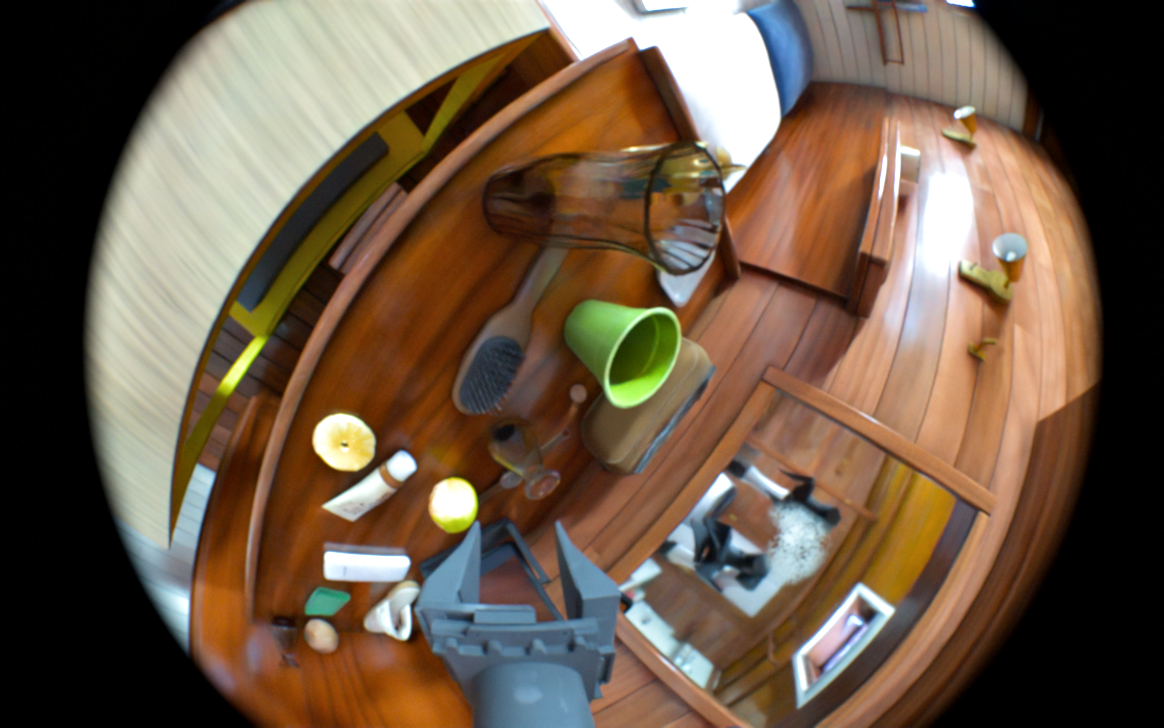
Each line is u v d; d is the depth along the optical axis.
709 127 0.443
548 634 0.091
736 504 0.364
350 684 0.184
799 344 0.436
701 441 0.455
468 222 0.245
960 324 0.250
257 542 0.147
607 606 0.116
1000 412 0.152
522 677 0.073
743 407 0.426
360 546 0.282
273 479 0.181
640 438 0.382
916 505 0.204
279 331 0.658
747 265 0.557
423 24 0.117
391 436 0.273
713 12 0.415
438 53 0.141
